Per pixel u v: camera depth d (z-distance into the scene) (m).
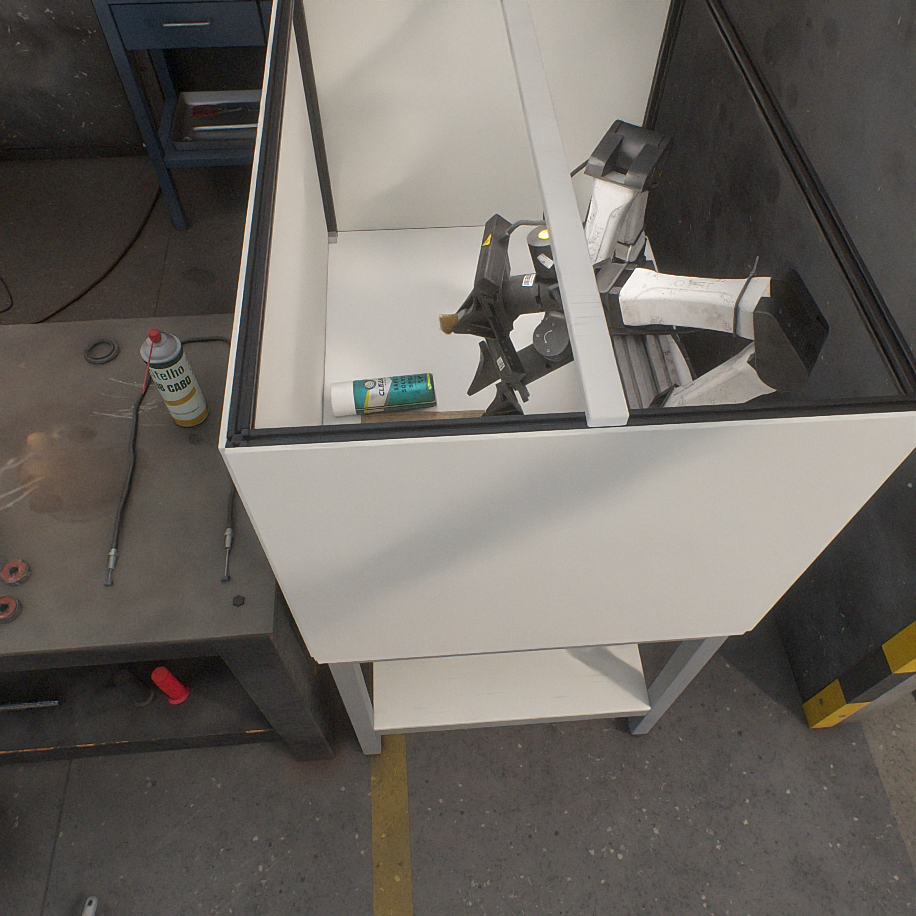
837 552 1.618
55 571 1.074
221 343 1.315
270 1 2.107
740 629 1.166
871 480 0.810
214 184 2.853
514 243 1.656
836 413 0.714
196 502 1.139
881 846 1.644
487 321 1.155
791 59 1.678
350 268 1.606
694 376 1.181
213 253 2.645
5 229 2.698
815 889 1.597
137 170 2.892
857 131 1.454
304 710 1.402
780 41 1.720
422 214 1.649
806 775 1.722
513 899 1.580
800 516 0.867
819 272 1.619
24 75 2.649
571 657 1.629
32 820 1.649
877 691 1.549
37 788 1.685
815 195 0.891
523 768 1.722
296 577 0.899
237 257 2.635
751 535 0.898
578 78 1.421
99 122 2.813
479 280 1.026
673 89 2.397
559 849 1.632
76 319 2.464
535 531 0.848
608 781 1.709
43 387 1.256
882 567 1.463
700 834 1.652
